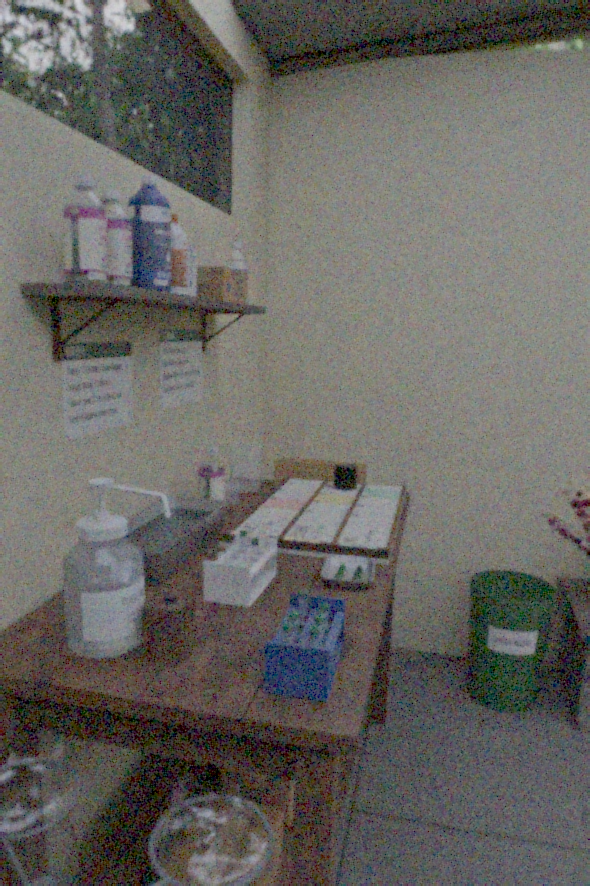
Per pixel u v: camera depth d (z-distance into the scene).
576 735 2.063
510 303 2.307
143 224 1.247
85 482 1.289
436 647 2.598
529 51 2.150
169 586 1.226
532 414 2.355
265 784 1.314
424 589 2.568
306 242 2.441
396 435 2.488
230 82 2.117
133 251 1.263
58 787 1.251
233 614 1.113
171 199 1.595
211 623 1.076
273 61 2.375
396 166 2.318
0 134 0.970
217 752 0.877
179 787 1.427
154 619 0.932
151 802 1.377
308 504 1.768
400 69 2.257
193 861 1.083
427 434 2.459
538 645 2.140
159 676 0.905
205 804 1.221
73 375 1.218
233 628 1.060
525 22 2.115
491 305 2.324
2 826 0.977
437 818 1.691
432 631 2.590
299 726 0.798
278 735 0.805
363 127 2.321
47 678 0.889
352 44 2.254
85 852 1.370
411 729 2.085
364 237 2.388
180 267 1.395
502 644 2.134
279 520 1.637
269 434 2.609
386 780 1.838
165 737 0.893
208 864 1.078
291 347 2.526
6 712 0.933
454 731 2.078
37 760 0.743
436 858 1.556
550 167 2.199
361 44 2.288
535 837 1.626
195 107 1.847
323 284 2.454
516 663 2.138
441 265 2.341
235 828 1.162
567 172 2.189
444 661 2.533
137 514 1.444
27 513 1.107
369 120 2.312
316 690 0.853
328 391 2.521
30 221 1.059
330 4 1.969
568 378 2.304
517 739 2.039
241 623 1.079
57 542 1.203
